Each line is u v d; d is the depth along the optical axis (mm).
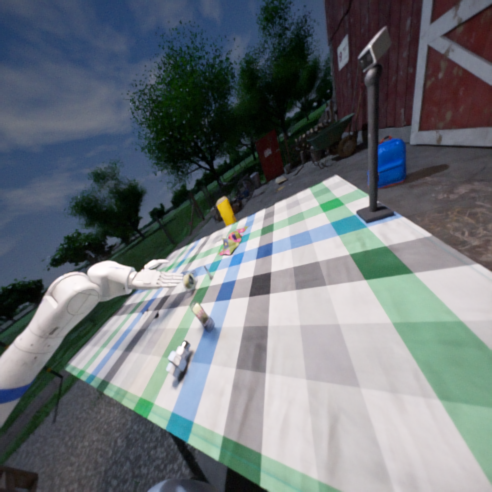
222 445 198
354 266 292
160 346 424
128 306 850
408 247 264
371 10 2241
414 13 1669
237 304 386
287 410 190
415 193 1362
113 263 470
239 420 208
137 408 310
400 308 207
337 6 3023
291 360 229
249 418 204
